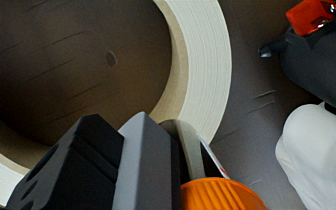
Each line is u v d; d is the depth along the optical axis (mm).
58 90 227
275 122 242
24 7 215
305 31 202
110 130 80
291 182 224
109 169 70
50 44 220
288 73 225
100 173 67
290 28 224
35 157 220
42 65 223
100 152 72
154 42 225
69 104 229
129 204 59
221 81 207
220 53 203
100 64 225
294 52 214
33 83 224
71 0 216
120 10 219
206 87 207
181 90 206
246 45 229
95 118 79
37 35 219
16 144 221
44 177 65
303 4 201
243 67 232
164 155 76
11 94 225
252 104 238
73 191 59
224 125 239
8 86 224
